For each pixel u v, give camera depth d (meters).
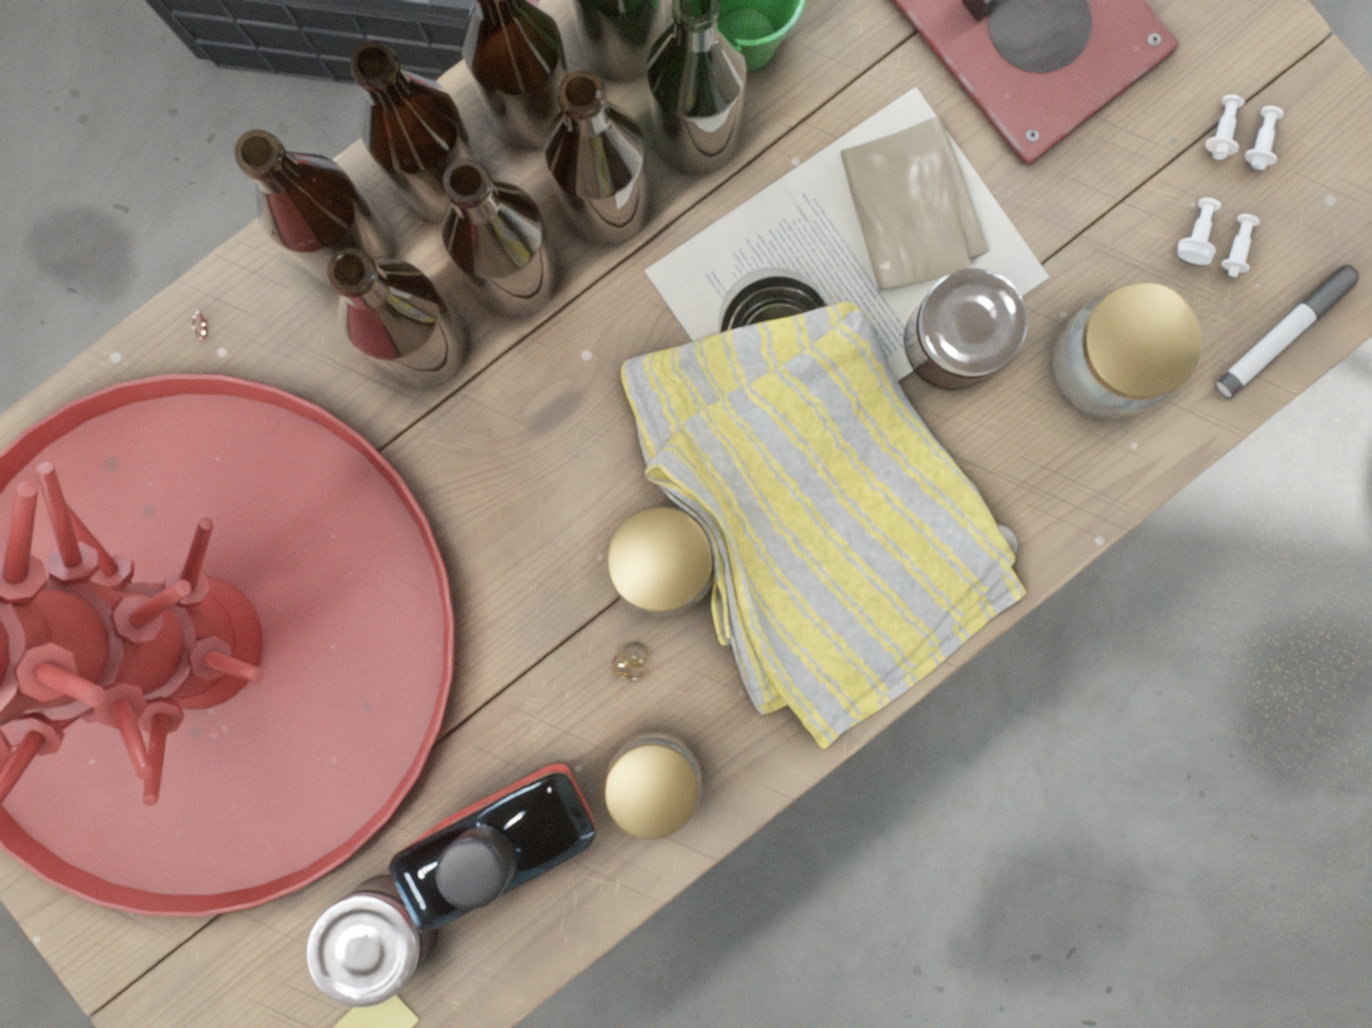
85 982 1.146
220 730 1.154
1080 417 1.176
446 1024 1.145
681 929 1.938
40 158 2.000
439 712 1.130
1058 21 1.183
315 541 1.163
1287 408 1.983
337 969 1.056
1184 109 1.192
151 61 2.009
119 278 1.990
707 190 1.187
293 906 1.150
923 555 1.146
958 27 1.184
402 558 1.163
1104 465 1.174
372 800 1.151
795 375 1.099
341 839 1.149
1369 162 1.190
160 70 2.008
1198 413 1.177
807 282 1.122
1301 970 1.937
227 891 1.146
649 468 1.122
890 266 1.163
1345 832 1.948
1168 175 1.189
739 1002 1.932
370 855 1.153
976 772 1.952
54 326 1.986
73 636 0.852
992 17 1.183
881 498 1.154
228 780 1.151
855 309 1.102
